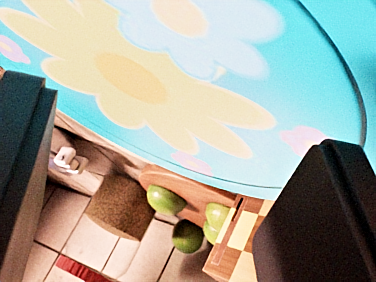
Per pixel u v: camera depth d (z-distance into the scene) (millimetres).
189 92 112
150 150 167
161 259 680
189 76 105
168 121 135
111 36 105
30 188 55
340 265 62
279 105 98
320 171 72
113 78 126
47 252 810
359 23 68
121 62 115
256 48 84
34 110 61
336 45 74
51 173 815
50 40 123
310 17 71
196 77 104
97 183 702
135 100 132
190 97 114
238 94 102
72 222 821
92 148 529
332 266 64
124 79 123
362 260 58
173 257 671
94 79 132
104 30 104
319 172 72
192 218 553
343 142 74
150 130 148
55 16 110
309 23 72
